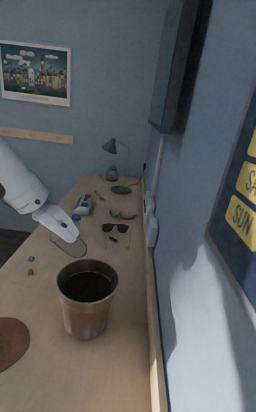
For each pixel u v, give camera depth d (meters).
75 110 1.906
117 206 1.400
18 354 0.520
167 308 0.527
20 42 1.718
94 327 0.555
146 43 1.681
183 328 0.394
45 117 1.945
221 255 0.253
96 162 2.078
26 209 0.483
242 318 0.222
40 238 0.973
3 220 2.404
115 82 1.800
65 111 1.914
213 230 0.284
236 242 0.224
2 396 0.445
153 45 1.683
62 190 2.216
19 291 0.692
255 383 0.190
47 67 1.775
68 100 1.863
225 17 0.393
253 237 0.196
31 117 1.952
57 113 1.925
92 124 1.943
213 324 0.282
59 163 2.105
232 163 0.256
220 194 0.278
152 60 1.723
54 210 0.505
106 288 0.631
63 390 0.466
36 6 1.633
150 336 0.568
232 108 0.312
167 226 0.657
